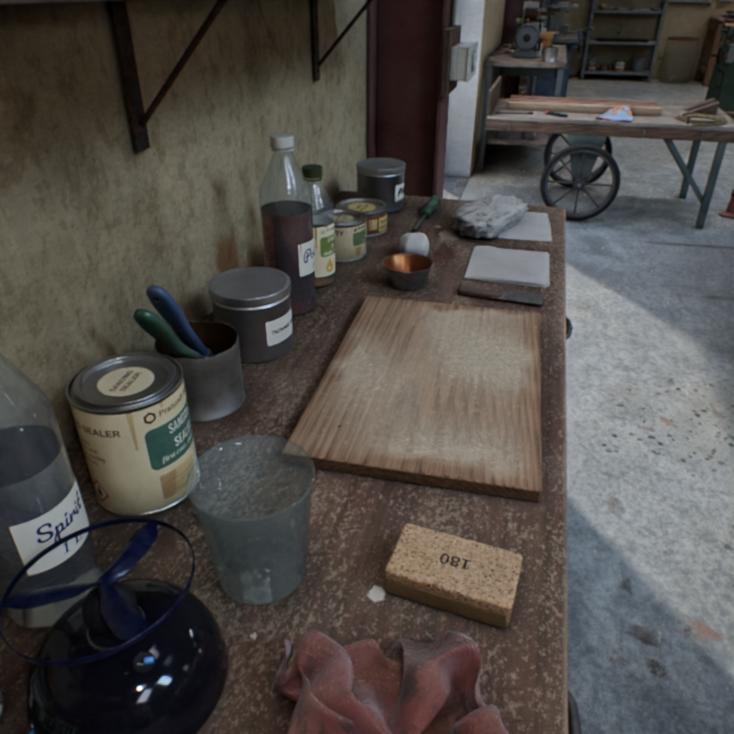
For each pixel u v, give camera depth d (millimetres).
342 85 1548
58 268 689
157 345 779
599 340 2620
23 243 637
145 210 830
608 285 3096
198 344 763
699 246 3556
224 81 985
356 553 600
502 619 522
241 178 1087
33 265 654
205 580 572
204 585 567
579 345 2583
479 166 4951
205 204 980
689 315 2819
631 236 3694
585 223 3891
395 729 430
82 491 672
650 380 2357
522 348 899
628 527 1721
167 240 890
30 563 458
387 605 550
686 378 2370
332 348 935
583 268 3279
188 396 758
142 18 770
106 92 726
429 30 1704
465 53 1635
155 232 859
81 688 425
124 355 650
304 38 1274
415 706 426
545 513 645
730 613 1487
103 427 581
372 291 1107
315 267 1098
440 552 564
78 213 708
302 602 552
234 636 523
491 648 514
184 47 866
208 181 979
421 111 1813
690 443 2035
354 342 913
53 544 473
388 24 1723
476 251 1255
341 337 964
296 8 1215
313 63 1341
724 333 2675
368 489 675
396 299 1037
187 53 719
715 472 1915
